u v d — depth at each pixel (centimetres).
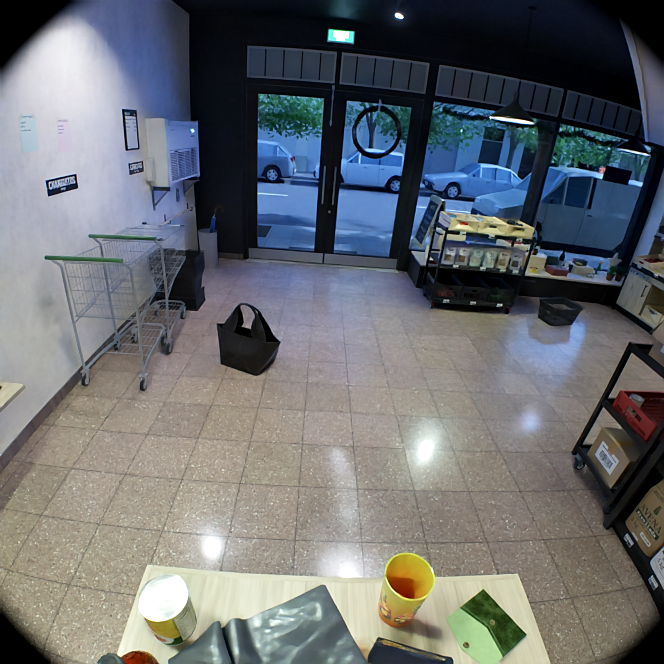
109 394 247.5
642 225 503.2
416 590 61.7
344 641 57.1
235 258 520.4
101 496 178.2
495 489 205.6
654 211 483.3
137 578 145.7
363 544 171.5
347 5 331.9
